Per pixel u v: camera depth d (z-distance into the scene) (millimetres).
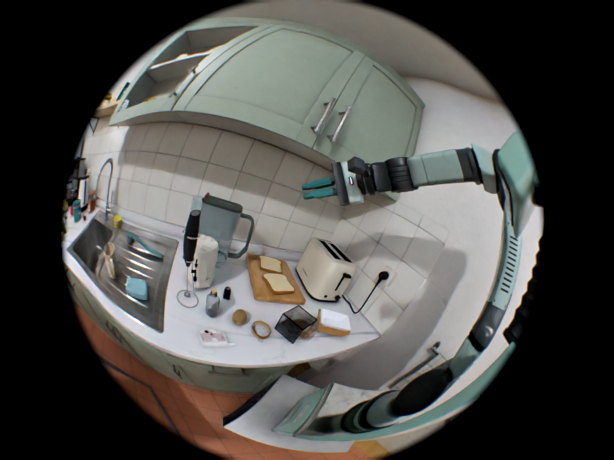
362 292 777
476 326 70
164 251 531
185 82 184
